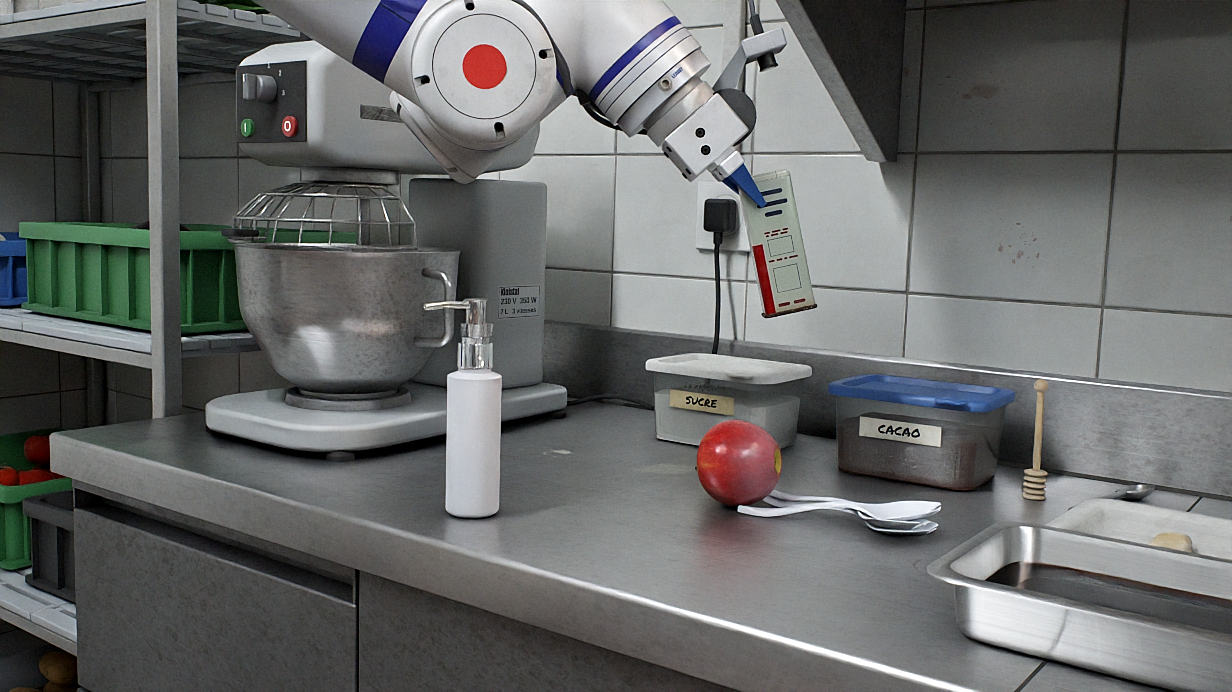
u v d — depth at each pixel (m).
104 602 1.180
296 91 1.089
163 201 1.271
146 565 1.126
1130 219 1.093
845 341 1.282
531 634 0.820
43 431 2.104
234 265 1.436
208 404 1.188
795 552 0.841
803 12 1.026
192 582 1.079
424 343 1.147
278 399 1.223
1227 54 1.033
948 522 0.939
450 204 1.307
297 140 1.093
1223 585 0.703
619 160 1.453
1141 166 1.084
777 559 0.822
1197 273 1.061
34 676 2.129
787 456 1.179
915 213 1.222
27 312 1.634
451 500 0.904
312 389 1.178
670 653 0.719
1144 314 1.092
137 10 1.271
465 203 1.293
